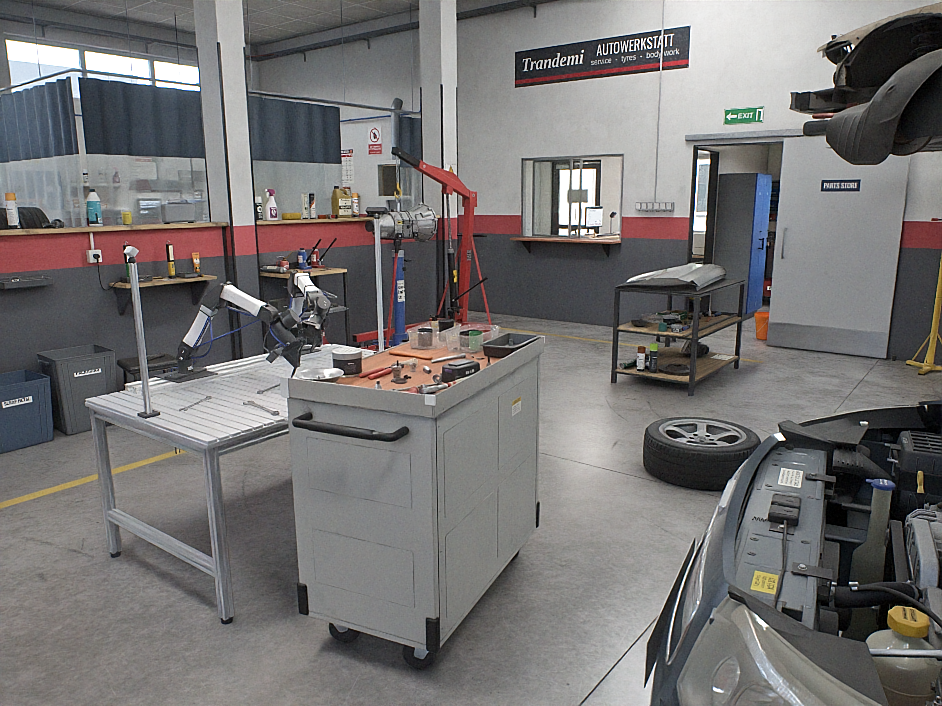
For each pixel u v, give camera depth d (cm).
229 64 544.1
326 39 1039.3
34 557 298.6
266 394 290.7
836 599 126.9
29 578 281.7
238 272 575.6
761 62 683.5
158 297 531.9
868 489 205.0
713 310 887.7
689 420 409.4
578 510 343.5
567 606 262.1
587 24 786.4
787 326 708.3
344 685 219.5
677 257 771.3
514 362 249.9
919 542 137.2
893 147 397.4
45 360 452.9
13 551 303.7
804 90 664.8
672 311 609.2
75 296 483.4
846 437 189.0
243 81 555.8
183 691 216.4
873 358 665.1
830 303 679.9
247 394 290.8
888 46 413.3
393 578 214.3
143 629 248.2
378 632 221.6
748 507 152.9
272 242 607.8
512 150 876.4
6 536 317.4
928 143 401.1
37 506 349.3
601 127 798.5
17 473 392.2
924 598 125.2
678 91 738.1
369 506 212.7
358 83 1015.5
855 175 647.1
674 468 368.6
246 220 575.2
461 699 213.1
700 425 402.9
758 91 690.0
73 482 379.5
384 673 225.1
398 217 642.4
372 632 222.6
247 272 582.5
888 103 378.1
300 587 230.9
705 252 874.7
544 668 227.2
